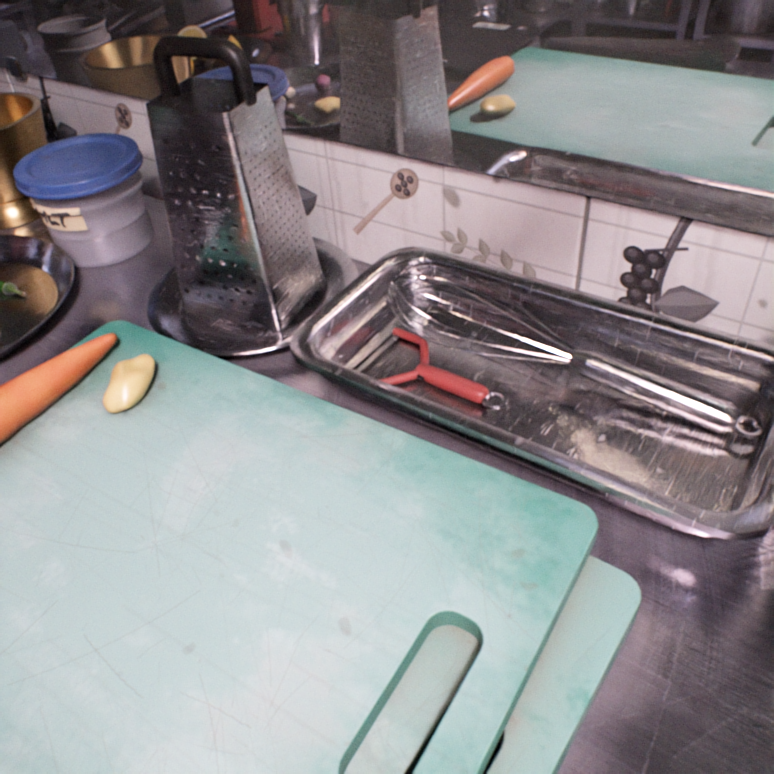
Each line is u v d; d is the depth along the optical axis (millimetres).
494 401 537
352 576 395
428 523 418
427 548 406
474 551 402
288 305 615
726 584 414
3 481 469
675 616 401
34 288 706
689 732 355
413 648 366
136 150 710
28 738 342
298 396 510
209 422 497
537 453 439
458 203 623
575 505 420
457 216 632
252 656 365
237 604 388
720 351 508
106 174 674
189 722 342
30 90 905
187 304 640
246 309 612
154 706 349
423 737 343
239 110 517
